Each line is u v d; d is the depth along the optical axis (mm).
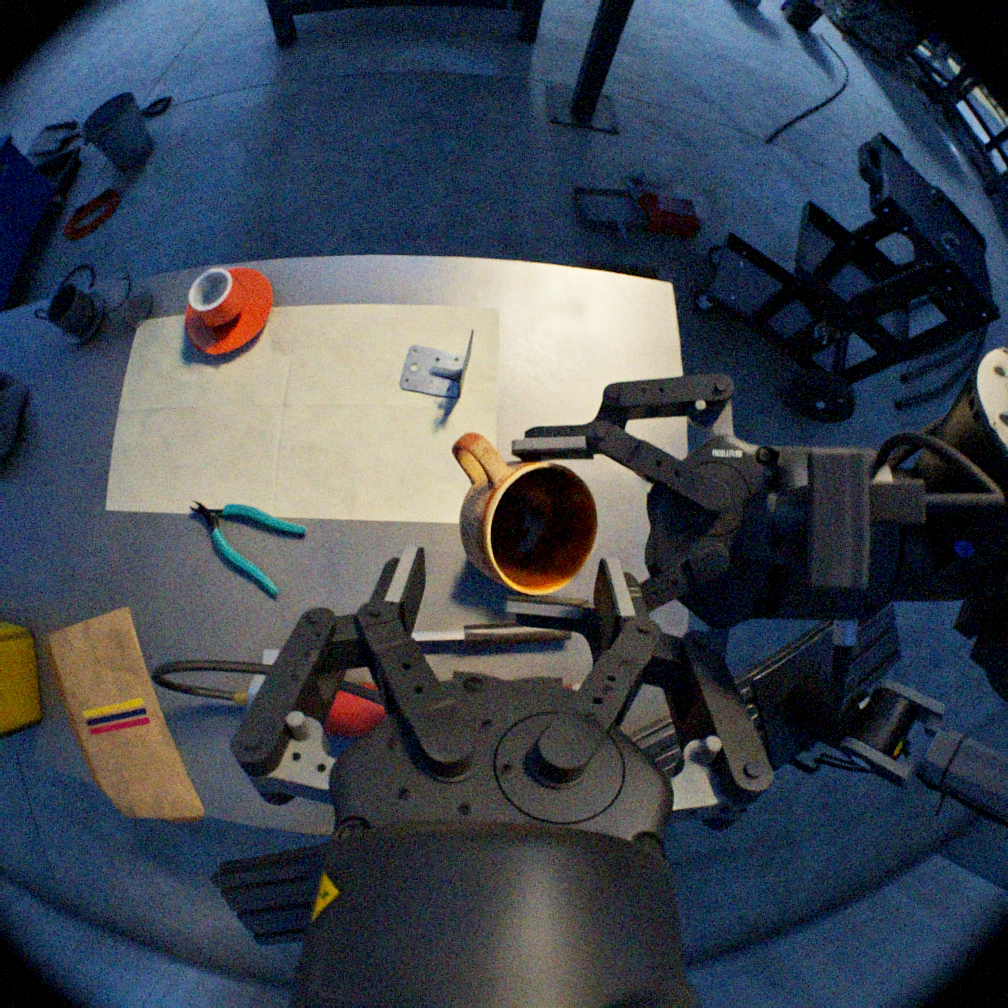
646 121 1571
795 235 1594
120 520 428
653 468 182
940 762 242
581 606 199
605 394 197
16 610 394
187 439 445
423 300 489
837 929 1183
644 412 209
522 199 1448
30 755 373
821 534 94
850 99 1912
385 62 1472
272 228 1341
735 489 173
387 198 1395
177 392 448
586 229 1462
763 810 1336
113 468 431
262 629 438
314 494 457
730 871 1301
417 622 457
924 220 661
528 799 89
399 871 55
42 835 998
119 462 433
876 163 686
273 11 1202
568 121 1508
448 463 474
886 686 330
